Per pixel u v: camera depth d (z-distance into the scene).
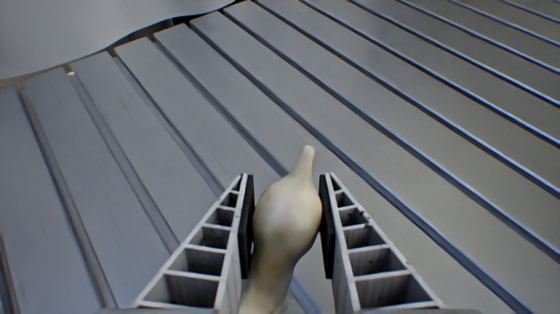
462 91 0.389
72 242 0.277
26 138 0.354
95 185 0.313
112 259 0.266
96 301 0.246
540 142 0.332
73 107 0.384
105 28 0.451
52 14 0.402
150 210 0.308
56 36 0.418
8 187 0.314
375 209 0.289
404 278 0.084
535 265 0.254
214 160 0.328
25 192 0.310
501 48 0.443
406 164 0.319
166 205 0.297
